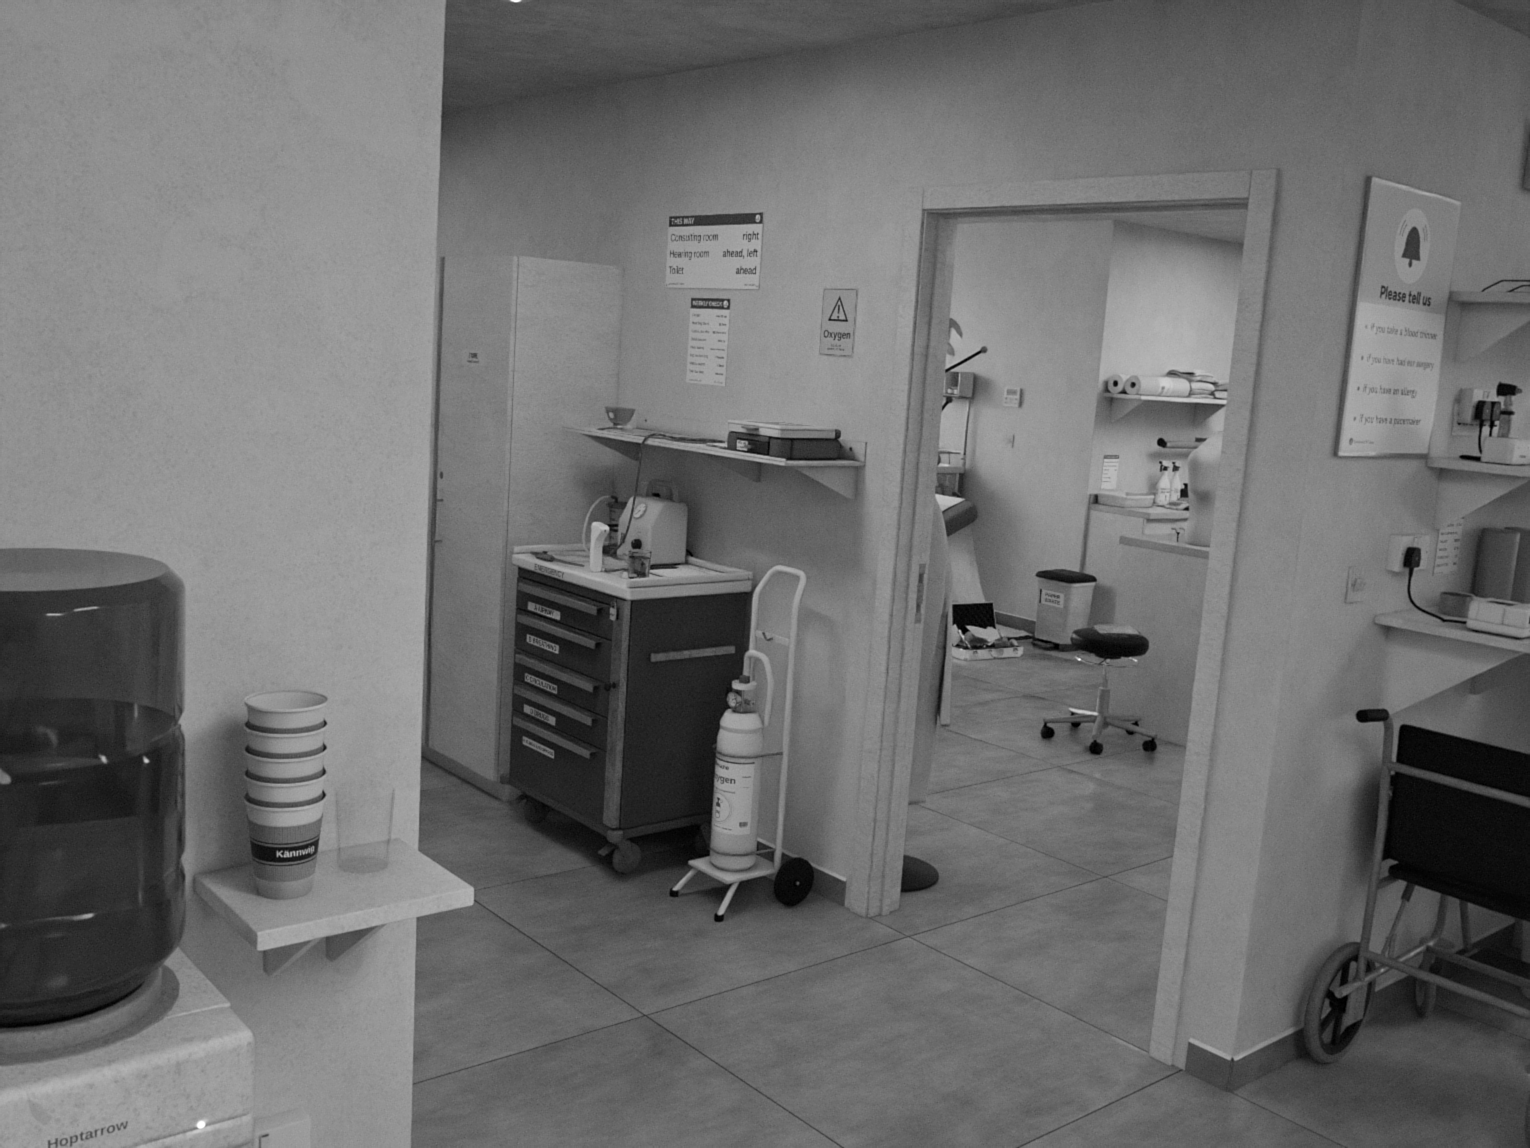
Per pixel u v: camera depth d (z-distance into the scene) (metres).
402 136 1.689
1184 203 3.340
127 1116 1.282
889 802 4.253
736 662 4.583
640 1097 3.168
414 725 1.827
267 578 1.672
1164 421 9.078
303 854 1.610
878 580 4.156
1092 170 3.531
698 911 4.240
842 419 4.259
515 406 4.878
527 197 5.543
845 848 4.343
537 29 4.244
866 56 4.106
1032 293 8.927
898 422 4.063
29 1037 1.272
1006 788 5.686
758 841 4.647
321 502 1.699
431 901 1.654
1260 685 3.252
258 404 1.632
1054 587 8.518
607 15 4.000
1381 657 3.505
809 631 4.419
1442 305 3.391
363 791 1.796
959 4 3.608
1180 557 6.485
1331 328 3.104
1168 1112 3.251
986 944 4.139
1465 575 3.739
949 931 4.216
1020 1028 3.623
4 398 1.460
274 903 1.601
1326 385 3.129
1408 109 3.170
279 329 1.633
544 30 4.252
